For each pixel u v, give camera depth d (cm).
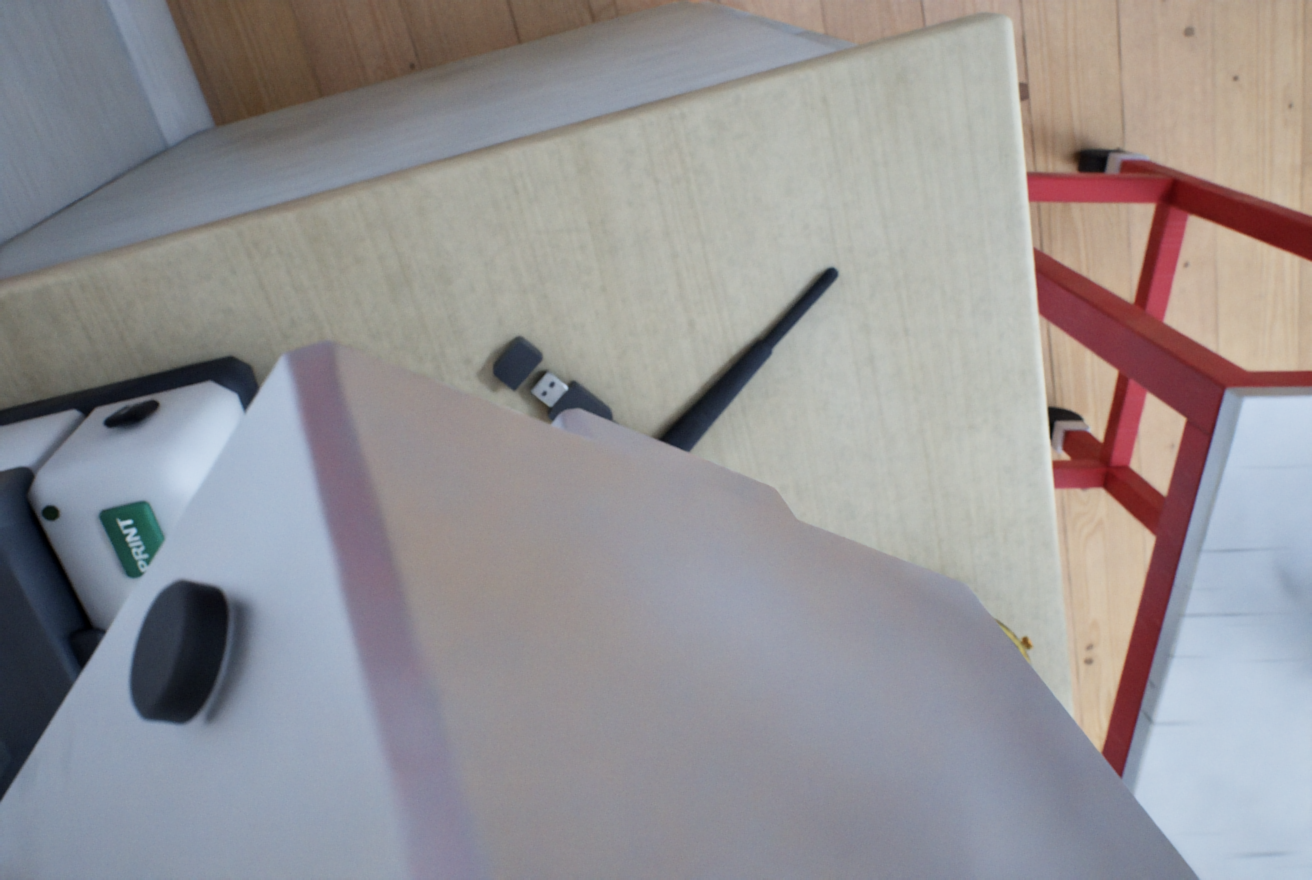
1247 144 140.2
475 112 74.8
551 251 46.8
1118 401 131.5
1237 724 67.8
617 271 47.5
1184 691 66.2
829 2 127.6
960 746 6.1
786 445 51.8
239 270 45.7
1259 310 150.1
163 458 38.1
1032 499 54.6
